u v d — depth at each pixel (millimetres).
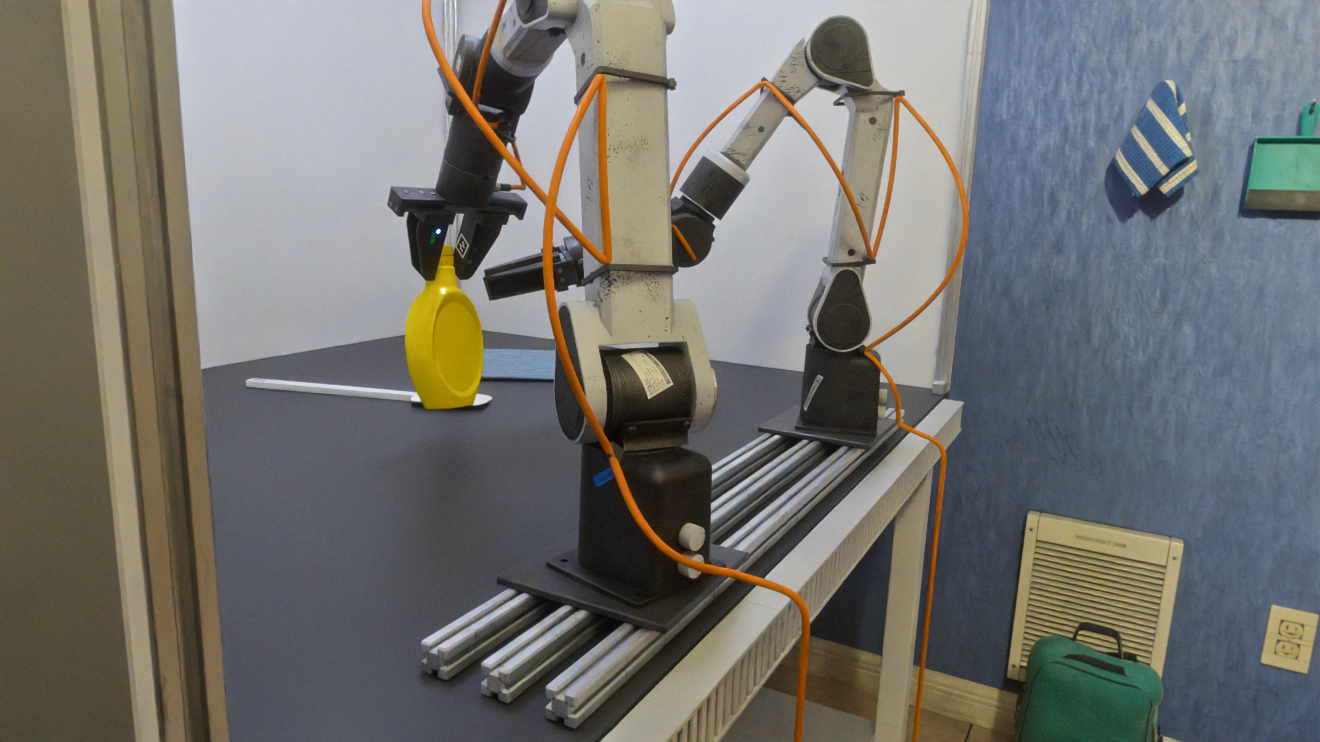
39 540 231
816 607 683
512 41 699
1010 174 1652
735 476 849
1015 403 1715
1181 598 1624
